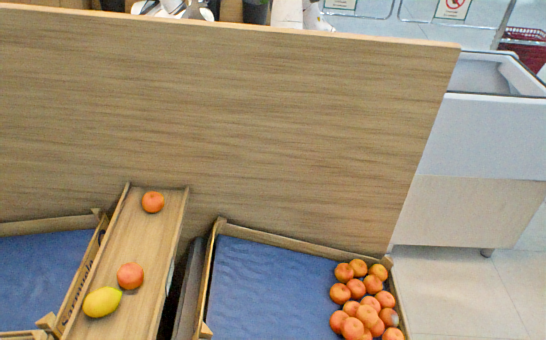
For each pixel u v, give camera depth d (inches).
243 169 49.60
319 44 40.47
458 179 83.55
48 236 53.31
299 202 52.56
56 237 53.07
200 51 41.06
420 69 41.83
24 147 48.18
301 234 55.92
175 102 44.44
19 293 46.88
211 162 49.06
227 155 48.43
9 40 40.69
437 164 80.92
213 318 44.61
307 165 49.11
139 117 45.59
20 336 41.28
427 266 97.22
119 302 38.87
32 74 42.77
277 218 54.25
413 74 42.16
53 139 47.47
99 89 43.67
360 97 43.77
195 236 56.45
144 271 41.73
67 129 46.64
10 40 40.68
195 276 51.42
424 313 87.44
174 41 40.50
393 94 43.51
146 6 72.24
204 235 56.31
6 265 50.50
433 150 78.92
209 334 40.94
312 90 43.37
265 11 138.63
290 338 45.66
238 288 48.31
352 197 51.94
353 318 46.26
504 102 73.12
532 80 80.63
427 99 43.79
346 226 54.92
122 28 39.83
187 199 50.25
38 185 51.53
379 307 50.64
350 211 53.33
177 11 72.15
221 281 48.40
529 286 95.16
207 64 41.85
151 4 71.85
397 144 47.18
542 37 180.59
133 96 44.09
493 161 80.79
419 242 94.25
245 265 51.12
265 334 45.13
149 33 40.07
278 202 52.61
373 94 43.54
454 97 72.53
